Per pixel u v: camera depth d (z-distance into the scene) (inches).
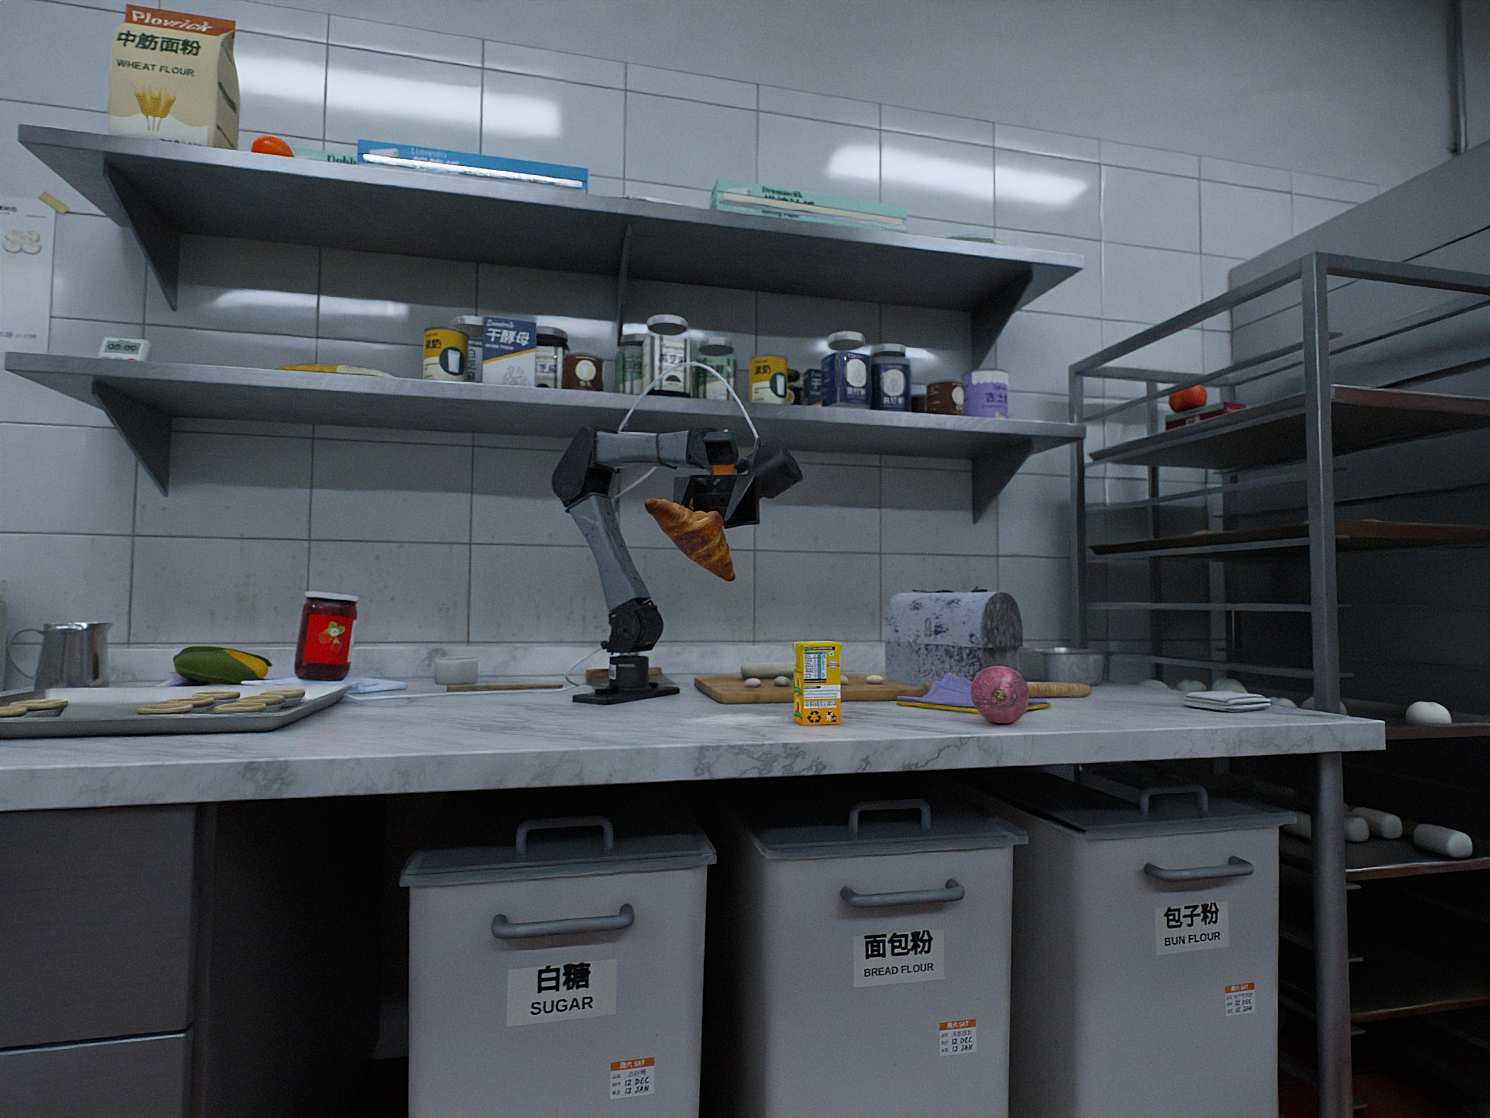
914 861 37.88
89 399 52.79
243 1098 33.50
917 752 35.25
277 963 37.24
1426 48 88.04
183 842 29.25
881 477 70.51
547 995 33.82
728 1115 46.73
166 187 51.95
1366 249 66.33
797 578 68.24
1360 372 66.63
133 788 28.29
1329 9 85.10
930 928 37.95
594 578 64.28
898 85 72.80
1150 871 40.28
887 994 37.42
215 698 41.08
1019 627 52.76
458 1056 32.96
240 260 59.44
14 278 55.97
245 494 58.75
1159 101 79.41
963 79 74.39
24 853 28.11
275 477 59.27
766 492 45.02
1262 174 81.93
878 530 70.18
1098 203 77.16
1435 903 55.74
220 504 58.33
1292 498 72.66
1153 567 73.13
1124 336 77.08
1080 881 40.49
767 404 56.69
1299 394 50.72
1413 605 57.43
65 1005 28.16
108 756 29.45
